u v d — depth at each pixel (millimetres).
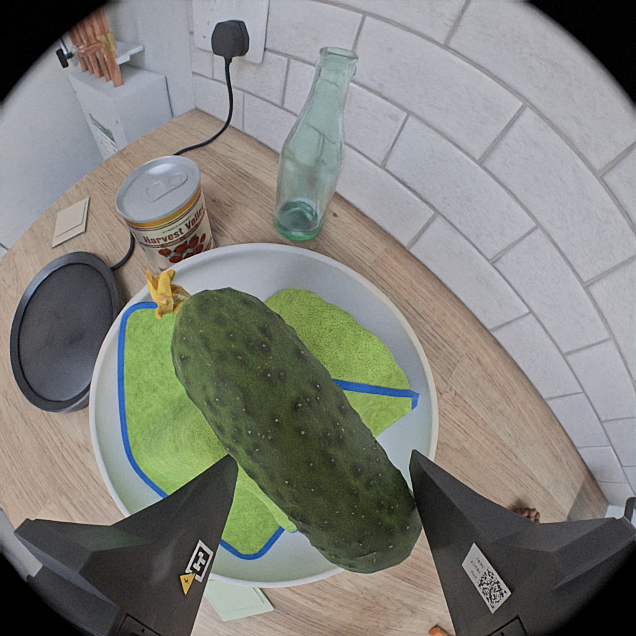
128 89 296
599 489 290
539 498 266
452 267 295
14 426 173
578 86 75
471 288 295
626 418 190
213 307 85
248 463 78
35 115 354
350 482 78
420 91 164
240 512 197
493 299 280
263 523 196
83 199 271
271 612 178
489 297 283
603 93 66
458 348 305
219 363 77
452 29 101
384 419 211
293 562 172
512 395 302
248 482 133
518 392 306
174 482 188
